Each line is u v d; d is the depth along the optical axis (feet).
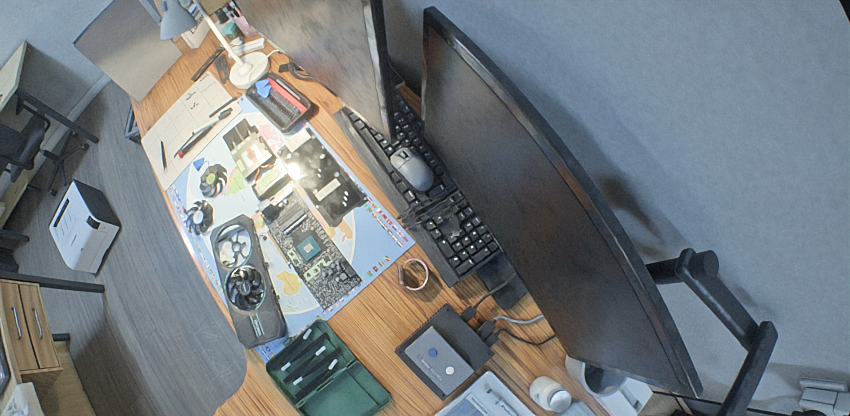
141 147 4.940
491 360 1.815
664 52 0.779
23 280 2.348
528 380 1.774
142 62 2.135
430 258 1.908
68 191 3.825
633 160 1.259
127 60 1.965
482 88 0.980
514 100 0.873
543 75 1.393
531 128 0.872
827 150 0.405
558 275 1.223
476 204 1.715
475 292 1.929
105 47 1.674
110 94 5.421
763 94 0.535
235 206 2.065
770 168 0.632
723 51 0.582
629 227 1.580
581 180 0.804
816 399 0.585
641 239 1.541
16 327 1.896
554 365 1.795
